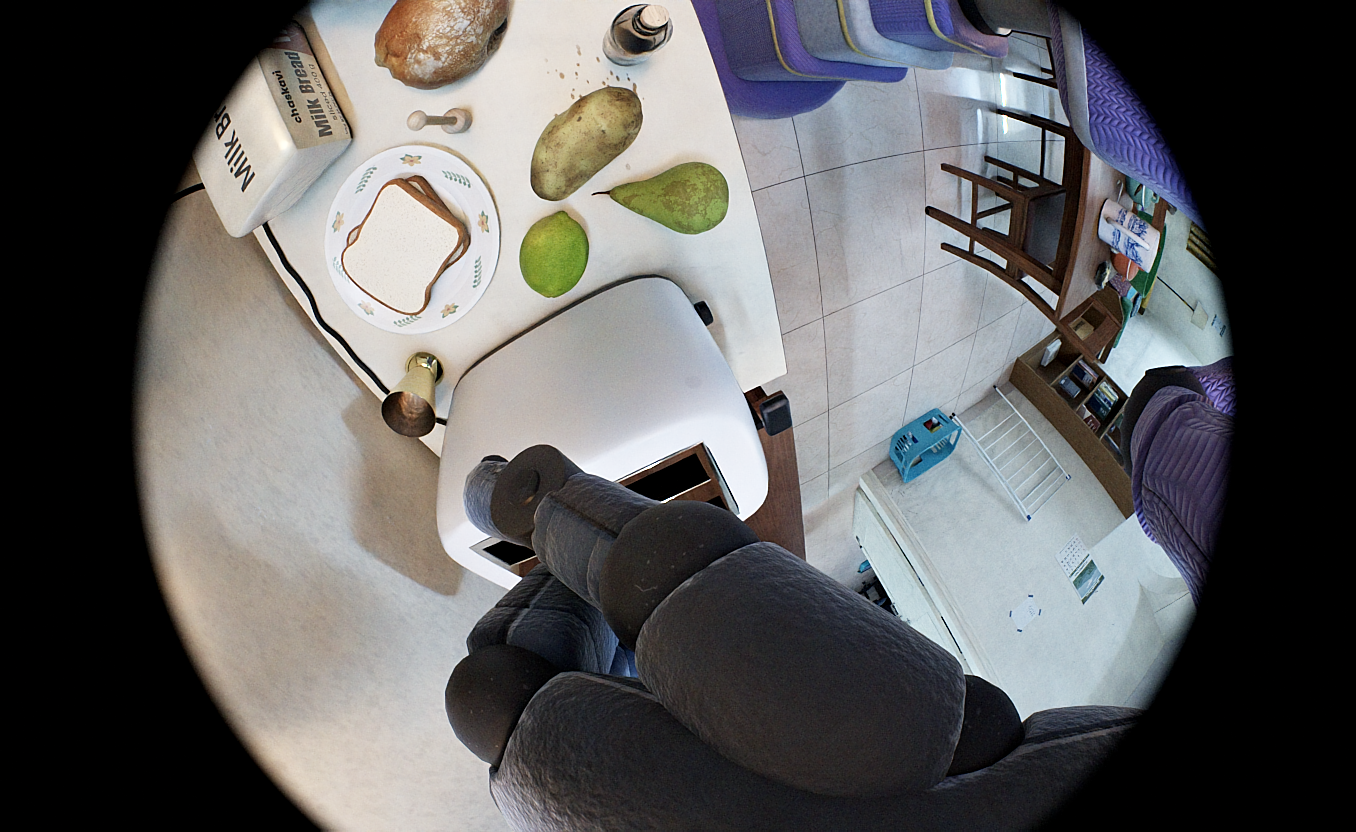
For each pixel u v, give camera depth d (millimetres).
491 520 63
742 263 367
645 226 315
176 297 78
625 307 298
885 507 2377
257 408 170
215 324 127
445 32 120
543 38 179
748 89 721
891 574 2574
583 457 216
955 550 1987
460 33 127
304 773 61
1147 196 393
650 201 269
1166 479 58
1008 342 2173
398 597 259
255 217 114
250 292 170
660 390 227
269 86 60
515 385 281
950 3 195
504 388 284
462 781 182
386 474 317
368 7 91
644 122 252
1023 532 1826
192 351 101
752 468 264
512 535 55
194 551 73
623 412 224
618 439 216
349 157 179
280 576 145
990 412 2488
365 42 116
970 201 1287
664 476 270
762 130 955
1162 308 1865
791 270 1330
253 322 175
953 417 2567
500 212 267
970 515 2085
